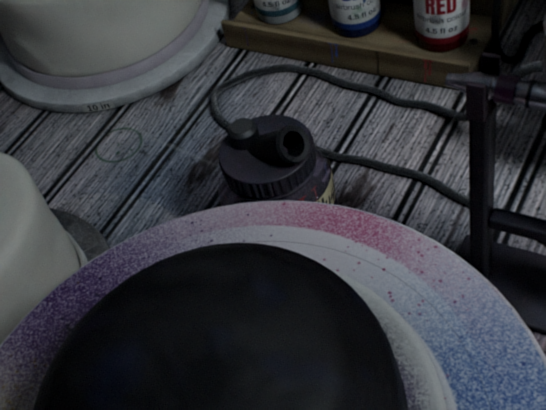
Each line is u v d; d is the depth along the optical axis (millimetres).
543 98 420
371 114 700
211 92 759
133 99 767
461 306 408
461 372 385
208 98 754
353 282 426
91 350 348
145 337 339
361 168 661
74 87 777
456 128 670
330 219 461
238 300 345
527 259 568
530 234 503
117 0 719
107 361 339
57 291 465
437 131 672
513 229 507
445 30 687
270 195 562
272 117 594
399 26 740
